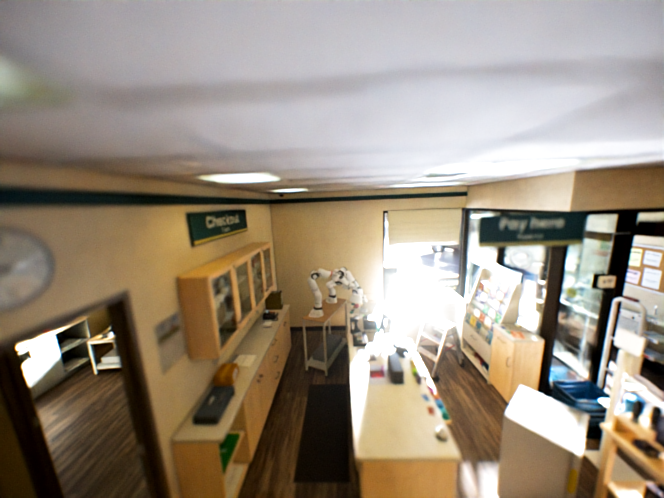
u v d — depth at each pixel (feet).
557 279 8.781
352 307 13.213
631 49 1.340
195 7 0.944
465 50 1.289
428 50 1.276
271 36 1.123
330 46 1.212
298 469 8.026
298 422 9.800
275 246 15.826
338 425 9.553
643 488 6.513
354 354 9.117
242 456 7.909
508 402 10.293
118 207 4.886
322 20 1.038
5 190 3.215
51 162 3.638
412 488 5.544
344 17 1.026
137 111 1.892
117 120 2.076
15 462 6.381
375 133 2.788
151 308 5.638
